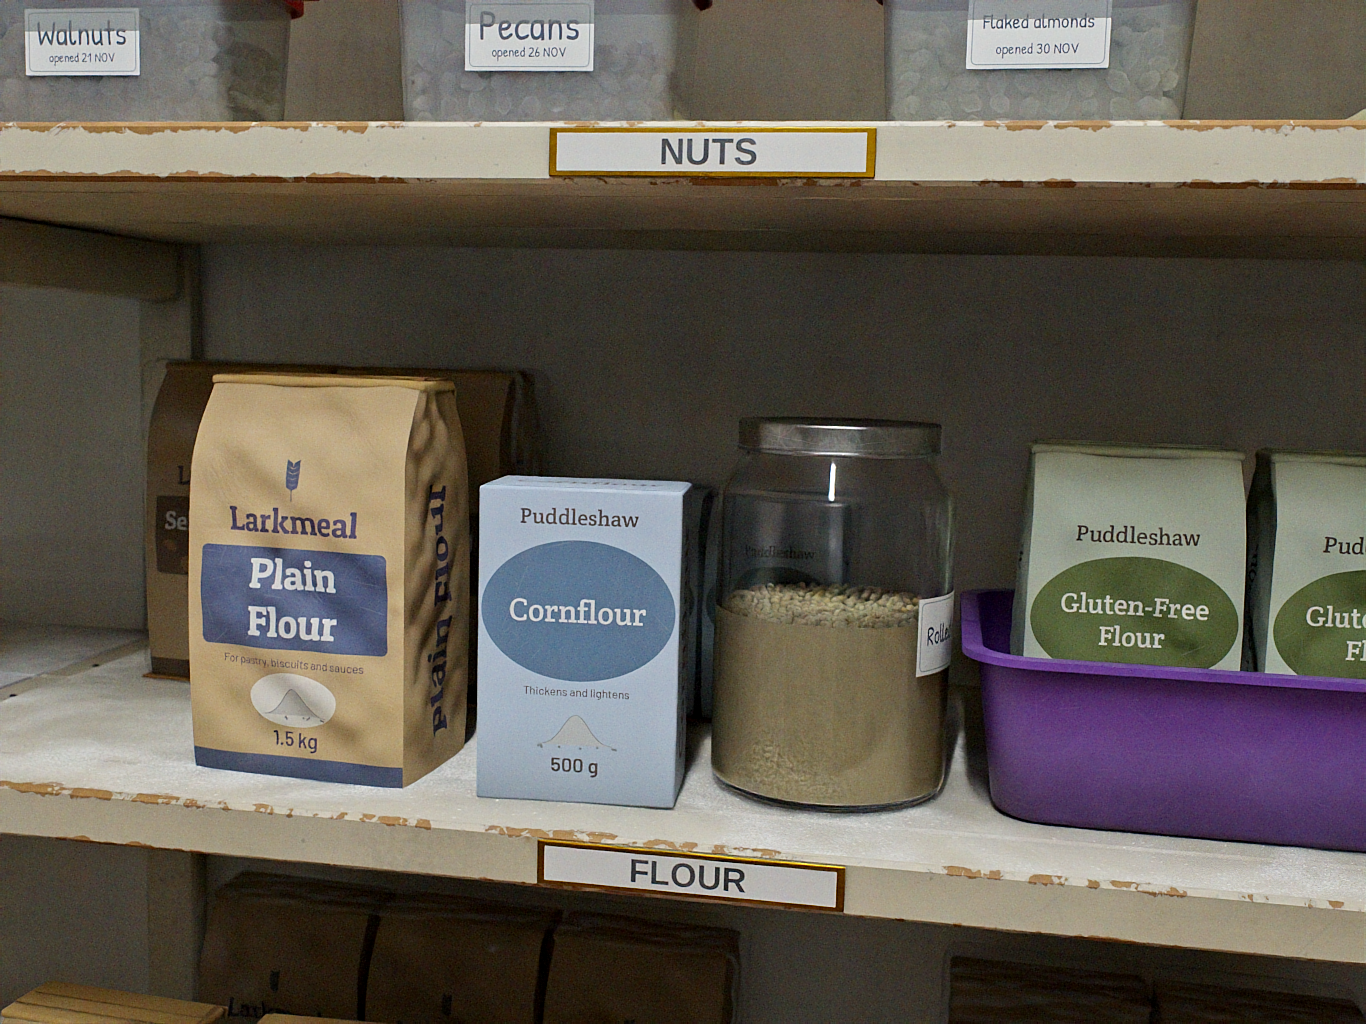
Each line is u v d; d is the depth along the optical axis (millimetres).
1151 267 964
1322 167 568
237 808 685
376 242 1000
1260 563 724
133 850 1152
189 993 1130
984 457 997
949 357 995
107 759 754
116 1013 816
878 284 998
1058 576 721
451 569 758
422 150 634
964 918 626
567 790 702
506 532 691
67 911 1169
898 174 598
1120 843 666
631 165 616
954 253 952
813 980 1060
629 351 1035
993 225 757
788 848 646
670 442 1037
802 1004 1063
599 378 1042
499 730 702
